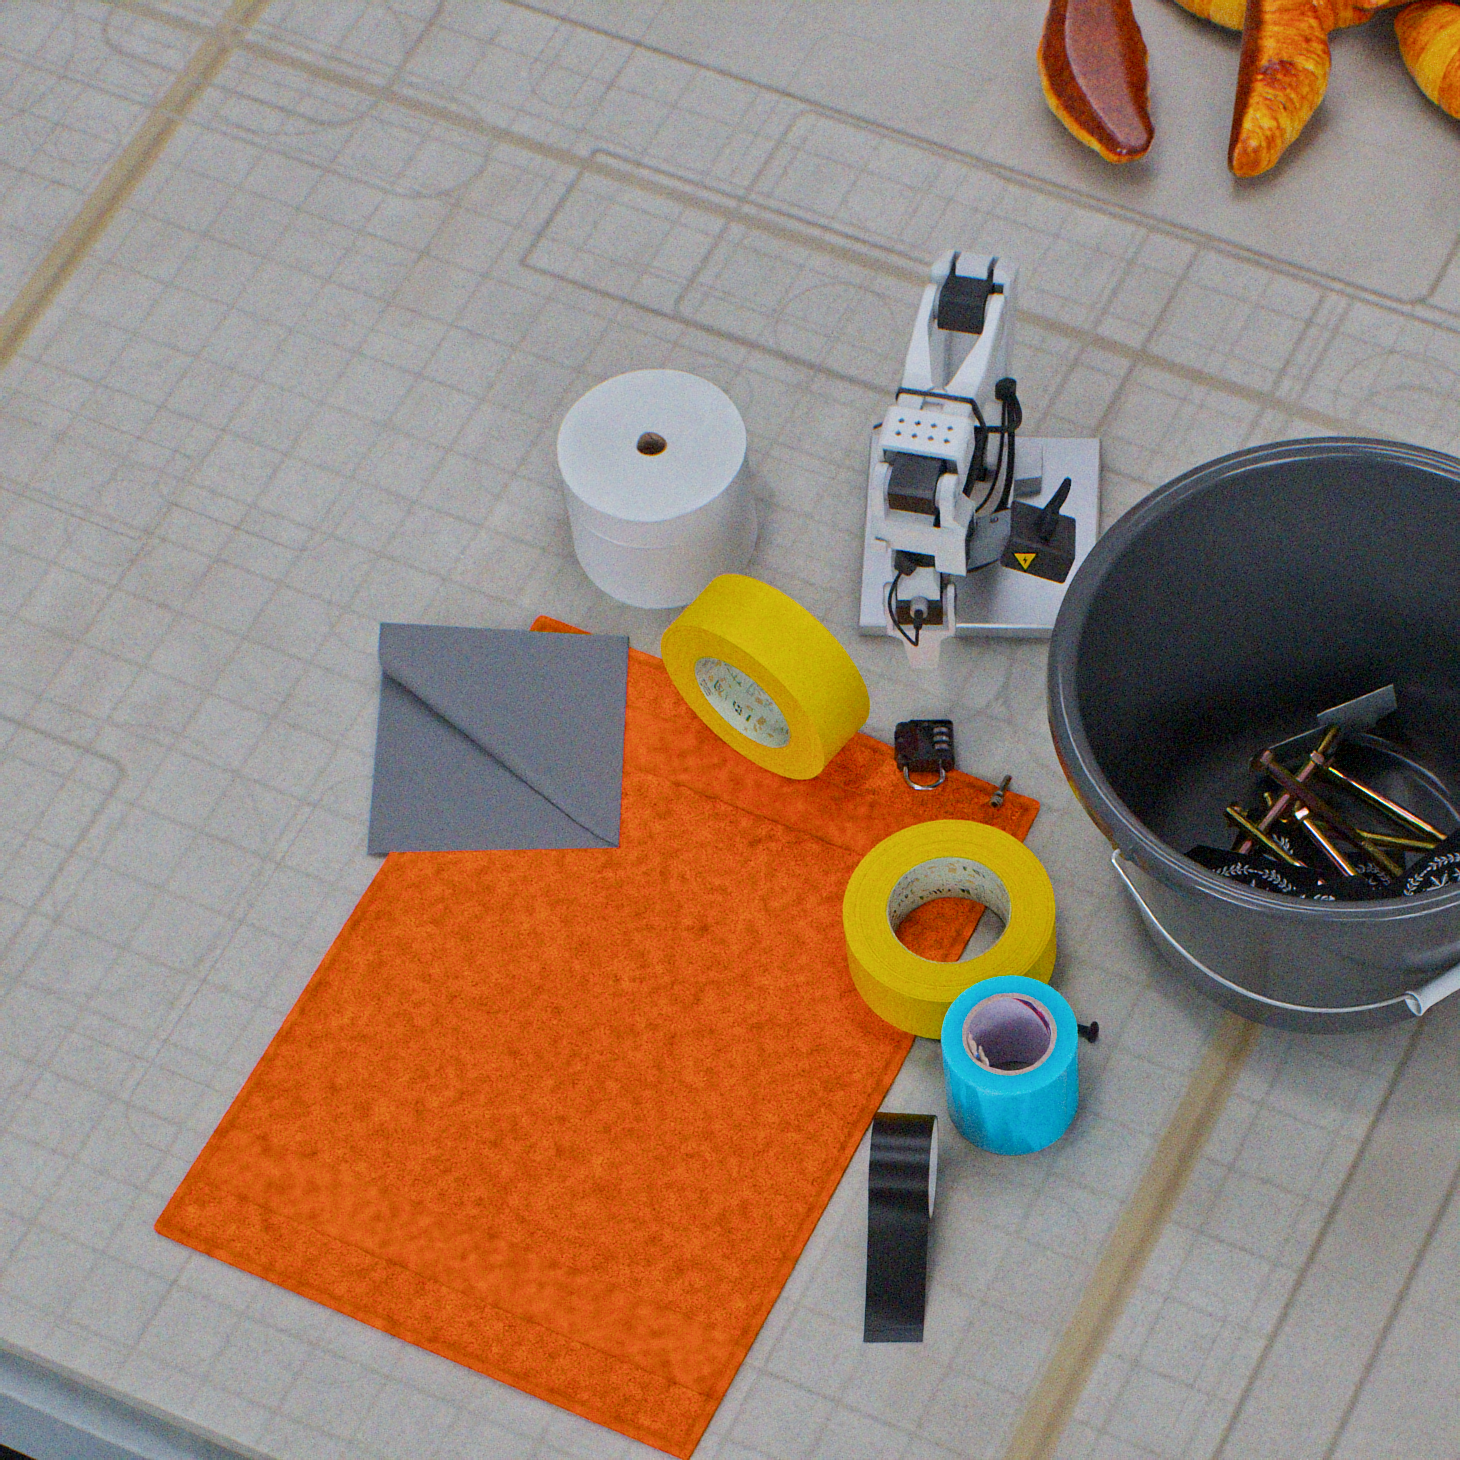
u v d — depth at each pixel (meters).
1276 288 2.703
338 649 2.587
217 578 2.618
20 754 2.557
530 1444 2.314
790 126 2.787
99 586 2.618
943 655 2.569
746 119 2.791
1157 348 2.682
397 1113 2.416
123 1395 2.348
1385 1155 2.385
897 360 2.685
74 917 2.497
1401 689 2.480
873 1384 2.325
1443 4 2.772
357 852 2.512
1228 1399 2.312
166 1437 2.351
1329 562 2.405
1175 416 2.654
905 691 2.556
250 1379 2.340
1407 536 2.376
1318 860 2.445
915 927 2.466
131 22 2.855
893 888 2.424
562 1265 2.363
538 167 2.777
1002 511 2.374
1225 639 2.439
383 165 2.783
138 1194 2.401
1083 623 2.287
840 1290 2.354
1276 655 2.467
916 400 2.337
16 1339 2.358
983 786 2.514
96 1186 2.405
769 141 2.781
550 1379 2.328
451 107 2.806
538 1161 2.397
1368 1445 2.295
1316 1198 2.372
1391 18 2.815
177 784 2.542
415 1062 2.433
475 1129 2.409
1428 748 2.502
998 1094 2.322
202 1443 2.349
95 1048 2.451
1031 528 2.360
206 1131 2.420
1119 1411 2.311
